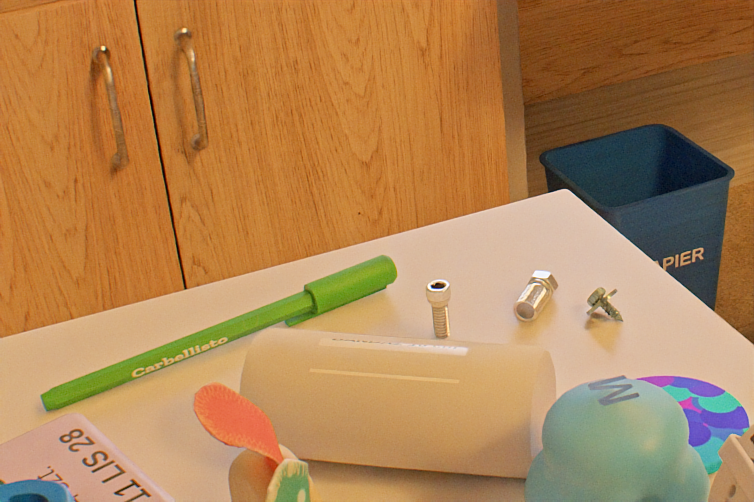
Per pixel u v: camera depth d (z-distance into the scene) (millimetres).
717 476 374
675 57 2208
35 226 1508
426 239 608
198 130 1565
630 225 1898
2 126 1451
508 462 437
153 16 1492
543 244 601
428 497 448
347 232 1705
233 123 1582
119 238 1563
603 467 386
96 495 428
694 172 2051
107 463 444
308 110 1622
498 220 622
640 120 2423
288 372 447
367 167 1686
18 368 521
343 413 440
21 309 1534
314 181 1659
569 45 2107
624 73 2173
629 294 561
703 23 2211
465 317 549
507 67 1906
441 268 585
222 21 1532
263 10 1551
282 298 566
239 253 1644
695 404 476
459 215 1774
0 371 519
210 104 1561
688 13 2190
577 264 584
